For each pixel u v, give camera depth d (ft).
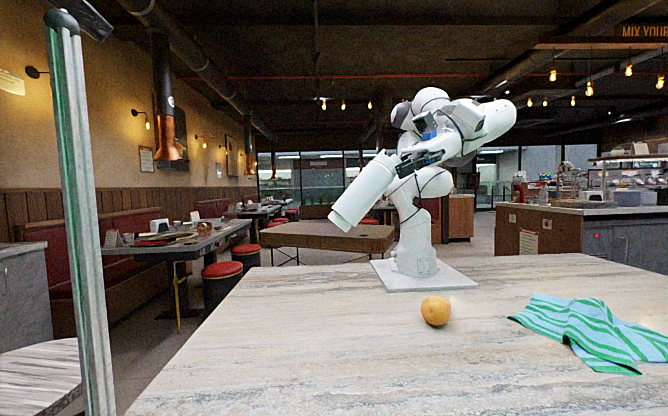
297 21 8.573
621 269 2.956
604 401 1.227
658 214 7.055
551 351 1.594
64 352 1.862
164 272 8.902
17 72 5.902
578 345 1.587
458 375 1.422
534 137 29.354
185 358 1.641
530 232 7.837
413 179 2.796
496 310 2.118
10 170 5.701
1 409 1.382
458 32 9.295
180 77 12.588
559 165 19.337
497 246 9.346
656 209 6.319
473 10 8.540
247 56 11.039
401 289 2.529
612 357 1.479
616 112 20.690
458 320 1.985
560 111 21.837
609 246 6.515
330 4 8.037
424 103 2.740
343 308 2.238
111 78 8.605
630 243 6.513
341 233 6.689
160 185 11.041
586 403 1.219
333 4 8.041
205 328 1.989
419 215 2.806
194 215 10.350
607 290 2.423
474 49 11.075
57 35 0.873
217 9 8.095
